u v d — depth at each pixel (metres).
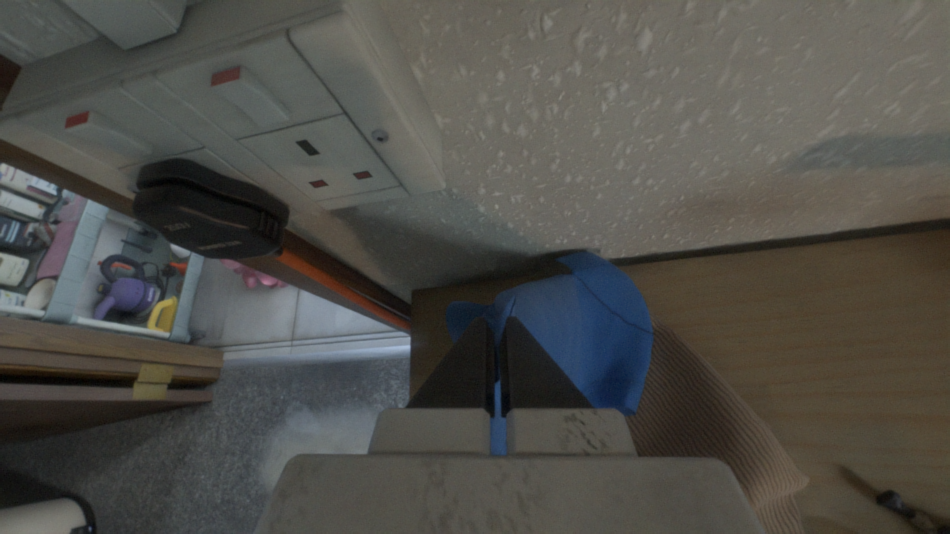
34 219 1.212
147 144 0.139
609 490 0.052
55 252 1.113
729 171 0.227
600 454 0.068
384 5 0.127
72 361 0.980
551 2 0.128
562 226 0.290
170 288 1.477
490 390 0.086
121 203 0.208
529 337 0.099
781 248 0.318
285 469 0.057
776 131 0.194
